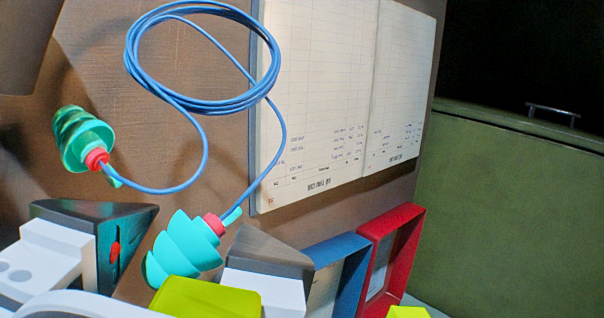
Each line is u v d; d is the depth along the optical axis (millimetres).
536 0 1060
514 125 488
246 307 60
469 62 1345
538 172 465
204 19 220
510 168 502
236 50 249
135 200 222
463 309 594
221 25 232
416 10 427
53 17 101
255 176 303
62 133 131
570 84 1033
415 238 589
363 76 365
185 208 258
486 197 541
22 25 81
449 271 613
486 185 539
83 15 157
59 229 73
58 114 124
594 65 945
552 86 1091
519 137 483
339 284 490
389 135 444
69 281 64
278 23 258
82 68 168
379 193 500
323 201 397
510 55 1200
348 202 440
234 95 262
